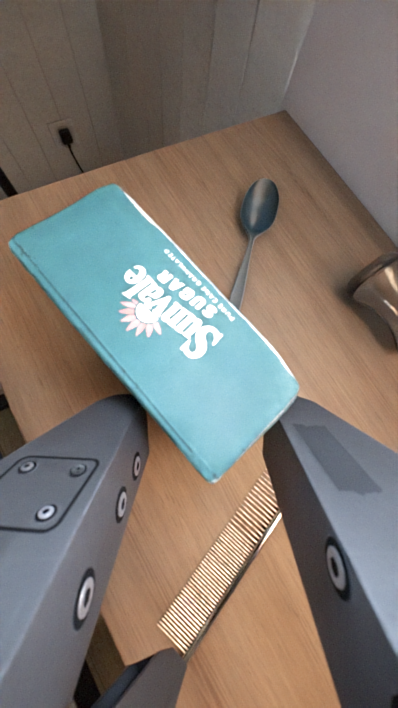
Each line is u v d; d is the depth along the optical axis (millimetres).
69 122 876
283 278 289
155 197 296
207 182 311
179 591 203
